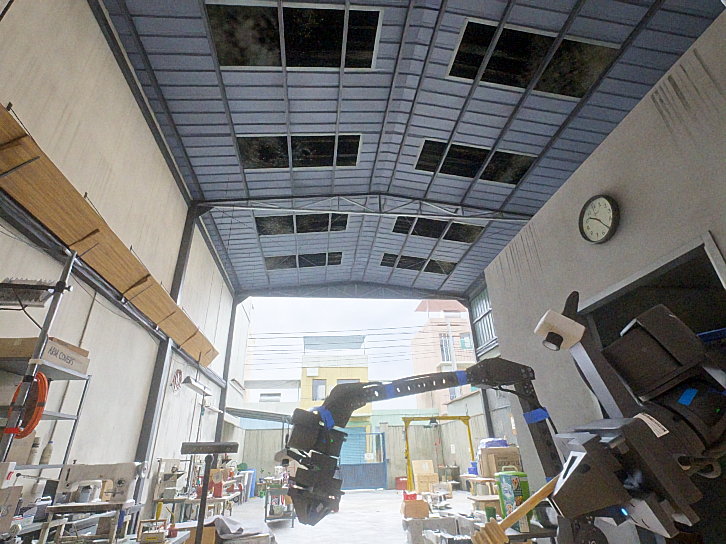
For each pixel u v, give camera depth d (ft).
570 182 8.483
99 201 14.972
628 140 6.923
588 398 7.757
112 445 16.431
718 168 5.354
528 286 10.046
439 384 2.917
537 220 9.714
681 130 5.915
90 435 14.775
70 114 13.093
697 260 11.259
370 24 17.237
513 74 19.431
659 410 1.038
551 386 8.969
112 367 16.265
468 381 2.990
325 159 24.640
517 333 10.528
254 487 45.073
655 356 1.083
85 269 13.694
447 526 12.169
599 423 1.125
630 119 6.891
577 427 1.165
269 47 17.466
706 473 0.980
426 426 39.691
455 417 40.651
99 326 15.199
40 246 11.755
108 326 15.864
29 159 9.752
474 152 24.291
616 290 7.086
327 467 2.430
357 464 48.857
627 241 6.887
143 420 19.353
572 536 2.640
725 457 10.620
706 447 0.976
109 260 14.176
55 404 12.713
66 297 13.134
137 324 18.462
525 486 8.275
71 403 13.557
